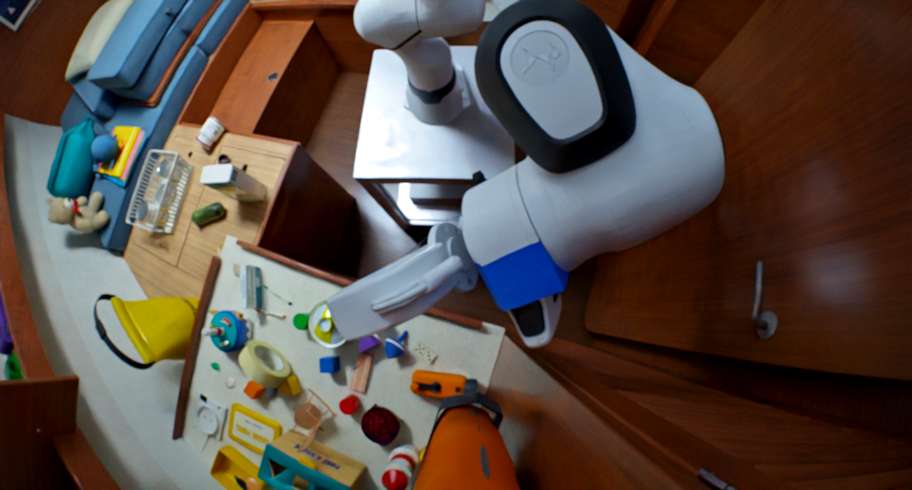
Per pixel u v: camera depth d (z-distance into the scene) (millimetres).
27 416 270
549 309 224
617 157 168
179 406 676
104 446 488
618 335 939
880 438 101
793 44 352
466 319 659
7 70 819
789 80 373
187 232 1021
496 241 212
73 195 927
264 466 544
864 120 217
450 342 676
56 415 330
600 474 124
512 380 422
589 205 181
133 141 991
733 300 471
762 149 453
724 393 362
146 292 991
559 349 606
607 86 149
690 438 126
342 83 1742
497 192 218
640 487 92
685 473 83
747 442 119
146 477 509
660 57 1540
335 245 1491
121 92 1012
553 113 166
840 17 231
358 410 662
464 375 657
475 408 321
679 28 1295
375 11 523
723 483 67
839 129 265
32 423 277
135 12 914
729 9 1036
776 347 334
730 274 499
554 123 167
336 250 1514
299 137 1592
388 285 201
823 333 254
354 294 209
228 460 655
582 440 158
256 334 725
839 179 266
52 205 755
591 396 207
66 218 800
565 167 179
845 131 253
